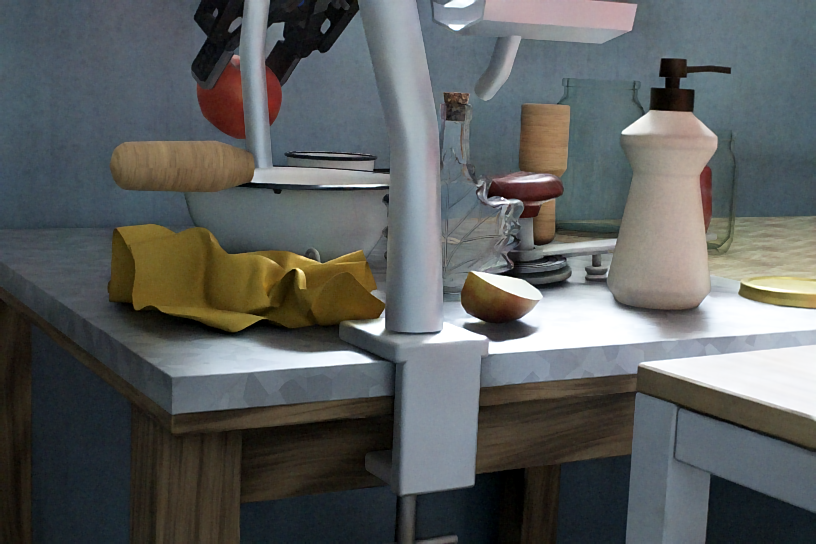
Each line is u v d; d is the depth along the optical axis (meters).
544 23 0.784
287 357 0.711
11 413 1.176
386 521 1.486
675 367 0.695
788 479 0.618
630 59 1.555
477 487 1.541
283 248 0.998
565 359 0.772
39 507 1.289
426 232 0.728
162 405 0.669
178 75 1.291
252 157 0.732
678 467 0.688
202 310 0.765
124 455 1.323
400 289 0.729
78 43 1.240
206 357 0.702
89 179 1.264
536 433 0.840
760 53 1.651
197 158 0.710
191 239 0.804
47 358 1.270
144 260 0.780
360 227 1.011
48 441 1.283
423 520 1.511
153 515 0.709
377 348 0.720
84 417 1.297
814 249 1.326
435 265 0.732
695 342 0.819
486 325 0.831
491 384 0.749
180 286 0.797
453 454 0.728
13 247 1.092
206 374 0.664
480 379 0.745
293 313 0.806
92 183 1.266
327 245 1.004
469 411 0.729
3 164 1.223
